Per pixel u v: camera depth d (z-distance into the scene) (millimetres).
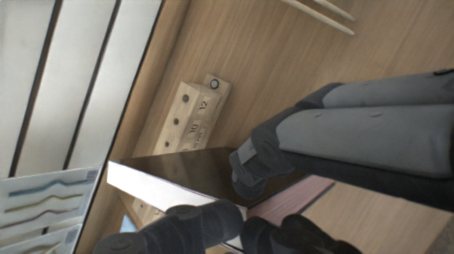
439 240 704
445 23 213
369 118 52
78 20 344
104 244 76
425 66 218
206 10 427
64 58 352
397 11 238
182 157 254
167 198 161
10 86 321
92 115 422
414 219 209
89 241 547
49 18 319
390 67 235
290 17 315
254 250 99
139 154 509
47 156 397
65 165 437
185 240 85
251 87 341
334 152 56
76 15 339
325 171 60
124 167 203
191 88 337
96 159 467
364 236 231
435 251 706
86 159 452
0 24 288
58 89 365
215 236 94
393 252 216
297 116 73
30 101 353
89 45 369
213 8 416
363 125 51
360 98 69
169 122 360
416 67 222
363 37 255
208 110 356
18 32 303
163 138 365
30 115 360
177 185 156
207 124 370
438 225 199
